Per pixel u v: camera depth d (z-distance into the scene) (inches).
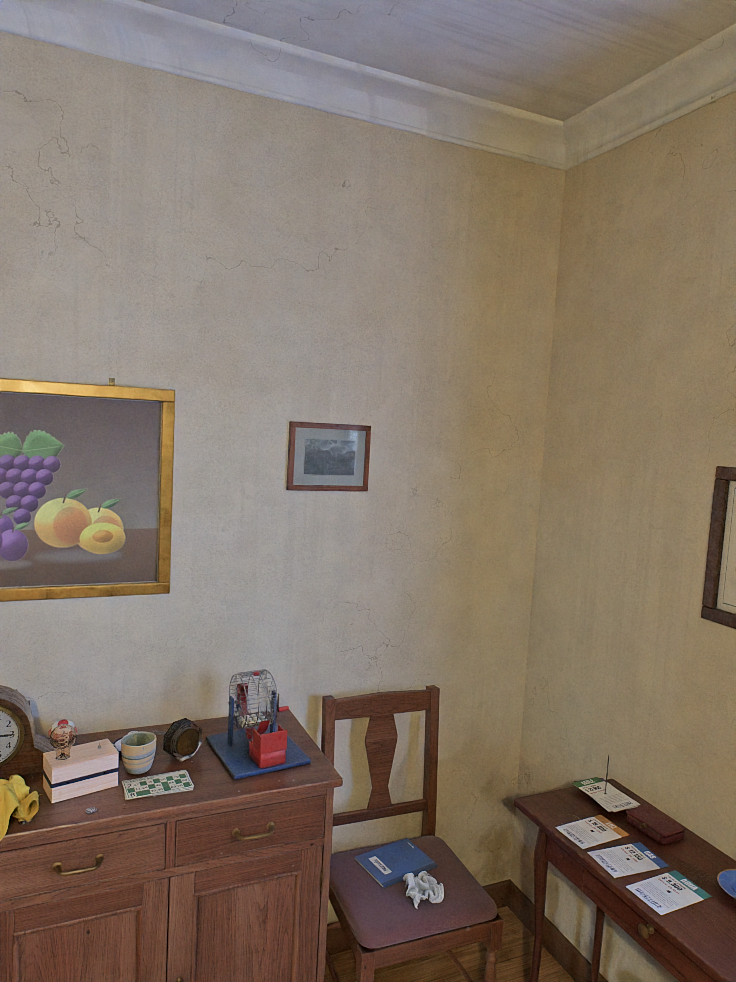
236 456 83.16
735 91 72.93
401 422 91.47
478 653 100.50
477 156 91.68
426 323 91.35
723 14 67.10
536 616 102.27
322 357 86.12
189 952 67.94
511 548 100.82
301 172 82.56
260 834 68.09
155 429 78.76
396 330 89.74
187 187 77.61
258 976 71.56
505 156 93.36
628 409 86.17
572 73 79.50
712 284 75.26
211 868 67.96
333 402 87.35
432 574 95.93
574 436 95.14
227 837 68.22
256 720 77.33
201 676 84.39
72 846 62.34
